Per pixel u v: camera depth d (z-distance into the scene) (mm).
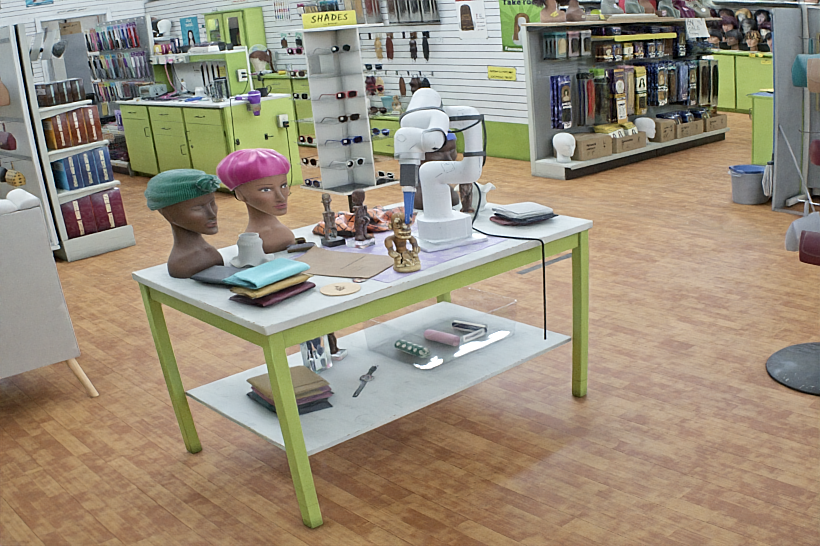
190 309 2329
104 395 3246
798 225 2806
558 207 5604
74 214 5104
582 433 2744
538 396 3030
